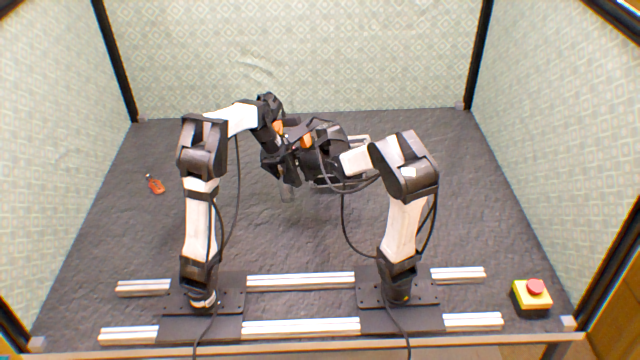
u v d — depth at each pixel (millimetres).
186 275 1083
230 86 1790
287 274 1225
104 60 1634
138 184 1567
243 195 1509
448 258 1288
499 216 1404
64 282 1266
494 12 1580
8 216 1093
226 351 1125
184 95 1810
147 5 1588
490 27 1620
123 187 1557
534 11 1302
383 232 1368
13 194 1114
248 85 1789
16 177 1128
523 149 1402
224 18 1622
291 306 1186
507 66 1493
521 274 1240
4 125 1092
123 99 1781
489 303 1175
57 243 1293
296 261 1296
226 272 1229
